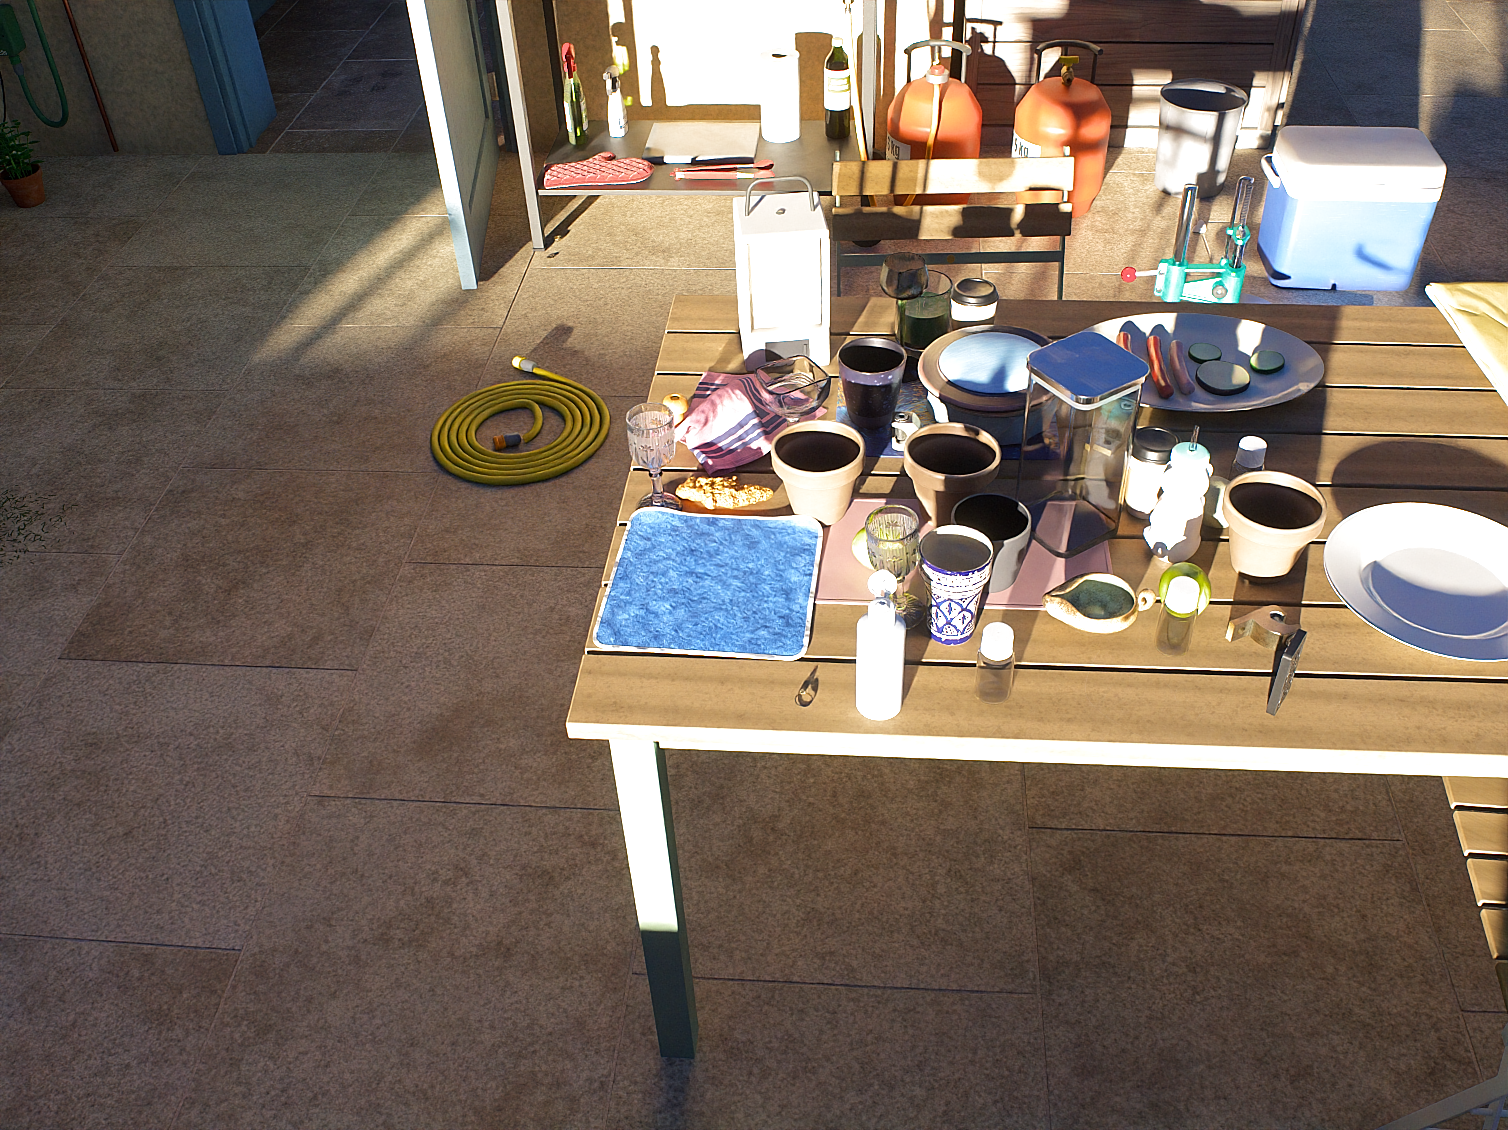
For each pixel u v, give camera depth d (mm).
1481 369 1902
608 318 3508
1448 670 1469
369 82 4783
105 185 4233
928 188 2274
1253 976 2025
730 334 2031
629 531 1690
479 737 2439
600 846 2249
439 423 3149
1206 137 3759
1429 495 1695
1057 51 4003
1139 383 1496
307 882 2212
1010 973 2045
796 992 2034
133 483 3047
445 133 3348
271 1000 2049
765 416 1862
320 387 3314
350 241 3880
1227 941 2072
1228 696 1452
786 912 2141
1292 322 2008
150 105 4282
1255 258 3638
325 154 4337
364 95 4694
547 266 3726
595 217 3935
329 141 4412
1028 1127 1863
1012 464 1770
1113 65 4016
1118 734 1417
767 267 1859
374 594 2737
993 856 2208
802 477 1608
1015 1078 1918
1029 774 2334
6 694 2557
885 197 3969
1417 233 3377
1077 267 3628
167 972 2090
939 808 2285
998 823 2258
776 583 1608
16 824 2319
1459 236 3701
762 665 1511
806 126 3942
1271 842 2208
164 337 3520
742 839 2251
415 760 2403
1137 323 1976
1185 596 1443
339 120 4539
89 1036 2010
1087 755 1423
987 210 2285
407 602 2716
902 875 2186
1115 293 3522
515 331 3477
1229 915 2107
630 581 1620
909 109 3686
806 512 1664
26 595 2770
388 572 2787
